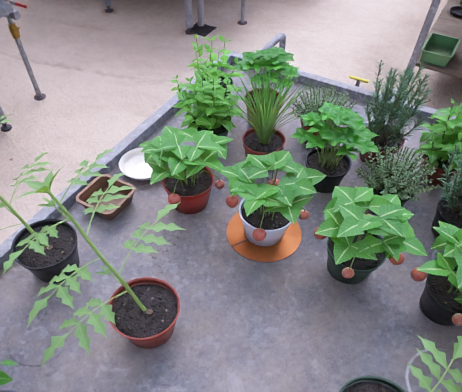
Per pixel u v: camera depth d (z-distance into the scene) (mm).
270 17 3242
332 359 843
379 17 3249
